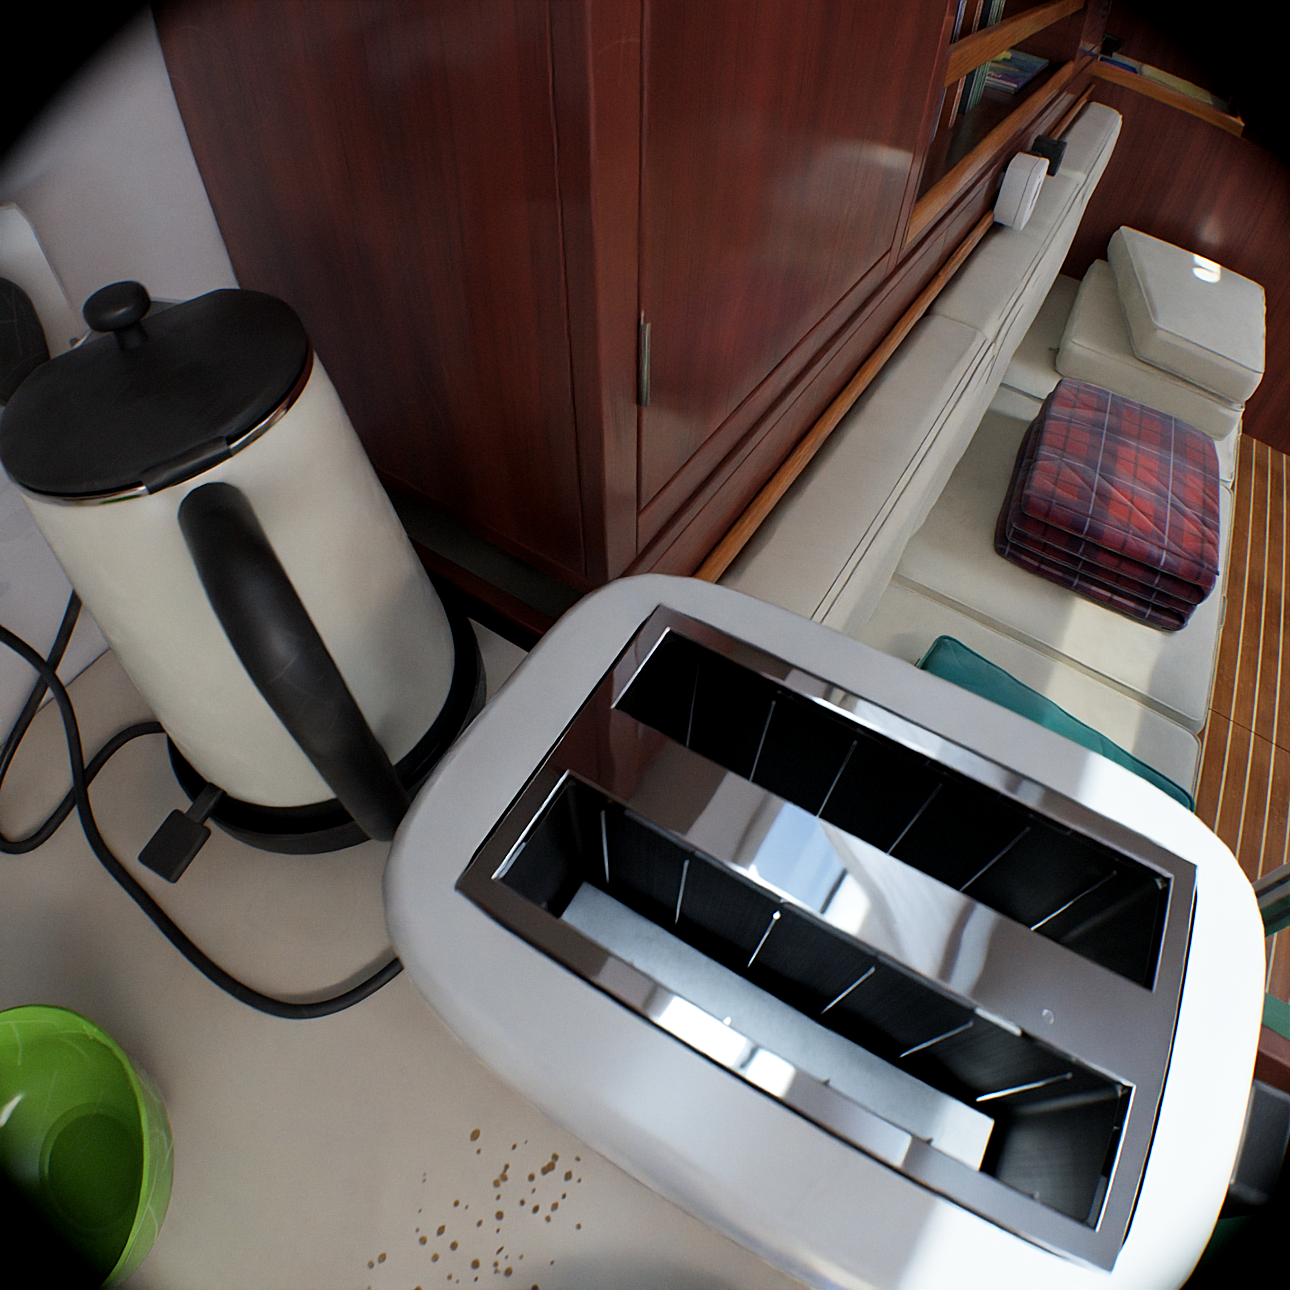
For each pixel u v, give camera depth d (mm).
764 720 226
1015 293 825
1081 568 1045
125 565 227
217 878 352
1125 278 1409
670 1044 154
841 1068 207
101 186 312
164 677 270
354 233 316
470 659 409
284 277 372
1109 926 196
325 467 259
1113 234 1528
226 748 304
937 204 657
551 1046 153
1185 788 891
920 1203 136
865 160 439
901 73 422
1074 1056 151
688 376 364
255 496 235
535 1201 278
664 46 227
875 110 414
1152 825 184
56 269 313
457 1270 262
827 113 359
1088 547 1017
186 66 295
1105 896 195
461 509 433
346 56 247
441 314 322
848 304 550
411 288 321
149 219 342
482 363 330
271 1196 273
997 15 809
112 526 216
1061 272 1729
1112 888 191
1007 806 192
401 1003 322
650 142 247
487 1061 175
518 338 305
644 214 267
